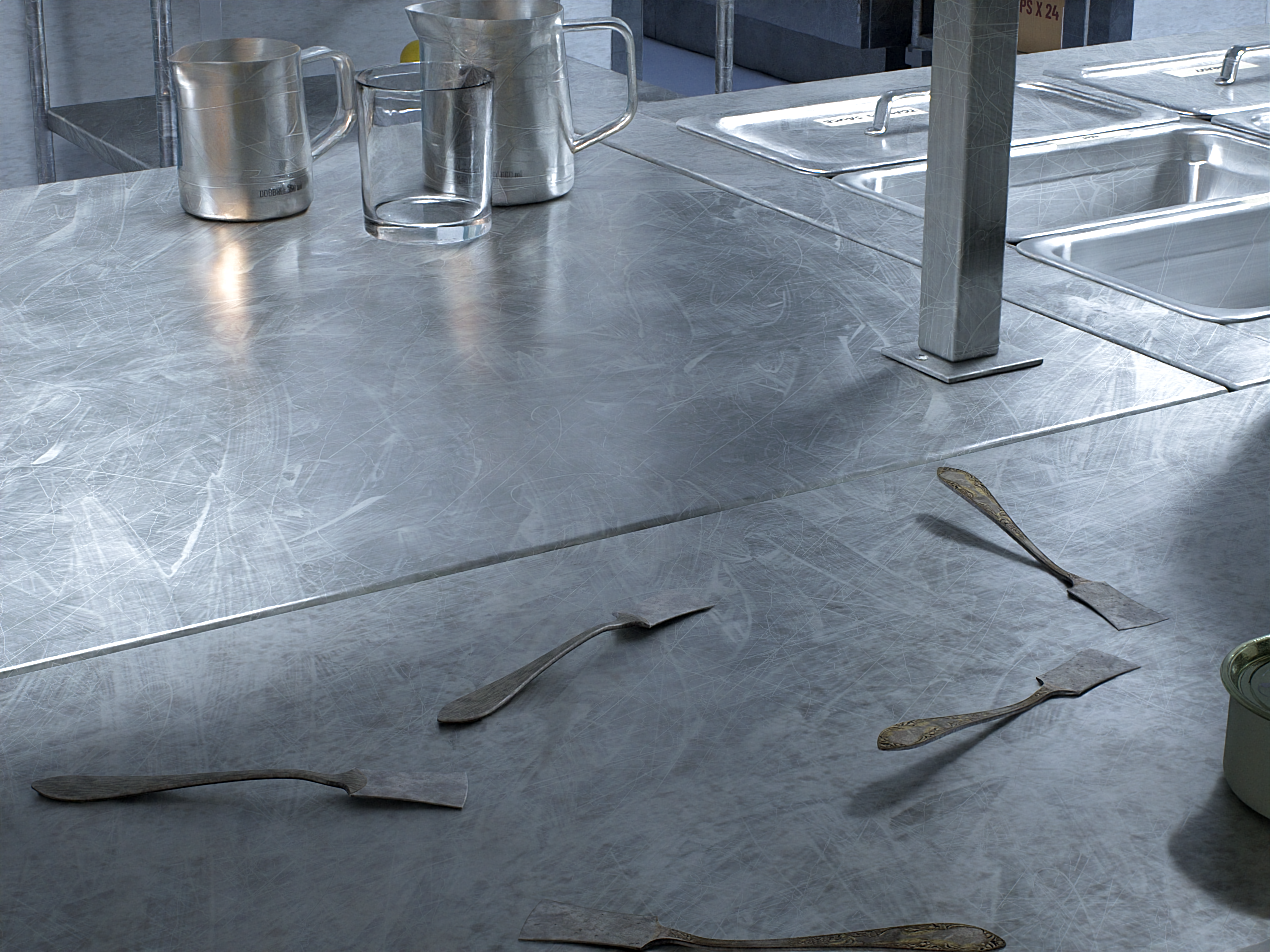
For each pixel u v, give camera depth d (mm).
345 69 1494
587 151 1614
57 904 733
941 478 1023
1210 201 1500
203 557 980
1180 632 920
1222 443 1109
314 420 1129
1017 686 876
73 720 846
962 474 1028
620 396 1163
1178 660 897
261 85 1421
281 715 851
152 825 778
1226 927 725
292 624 921
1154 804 796
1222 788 806
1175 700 866
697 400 1159
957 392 1172
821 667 890
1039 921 728
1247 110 1730
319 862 758
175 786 794
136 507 1029
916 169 1574
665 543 997
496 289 1323
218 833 774
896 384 1182
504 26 1446
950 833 777
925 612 935
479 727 844
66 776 803
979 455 1093
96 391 1165
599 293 1318
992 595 950
